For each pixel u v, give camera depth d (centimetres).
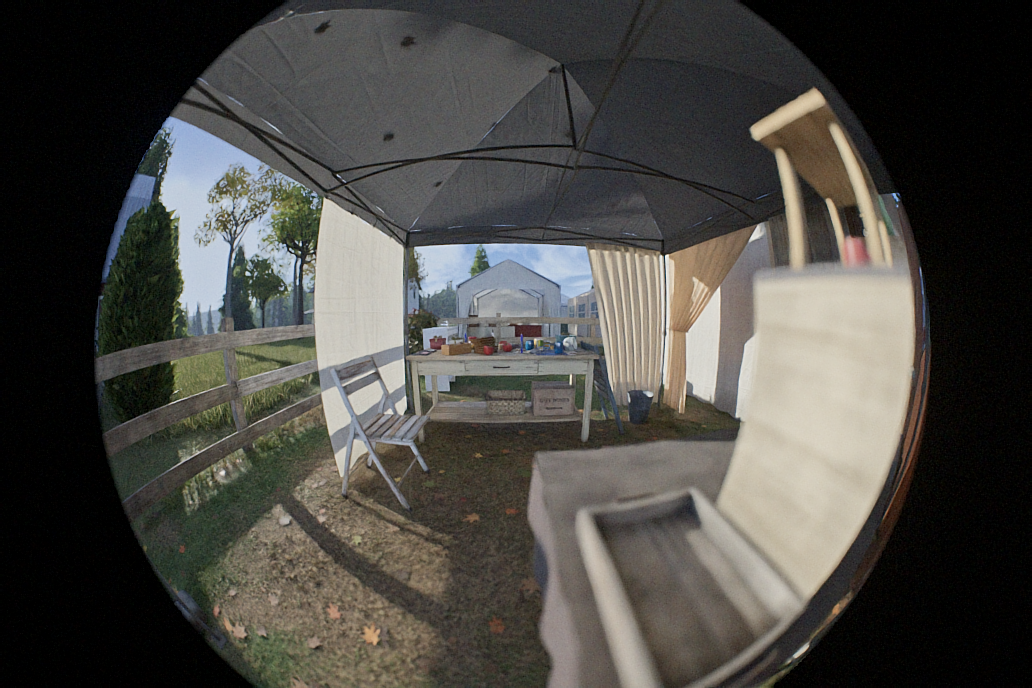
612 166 183.4
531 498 66.0
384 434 126.8
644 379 284.4
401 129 109.8
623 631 15.2
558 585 27.8
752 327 200.0
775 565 13.8
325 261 130.2
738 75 35.3
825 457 12.6
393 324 248.2
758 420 26.4
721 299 248.8
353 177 132.2
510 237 266.0
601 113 137.0
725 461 51.6
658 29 31.1
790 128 10.9
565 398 228.6
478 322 567.0
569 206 231.5
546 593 36.9
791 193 18.2
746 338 210.2
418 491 145.1
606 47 63.7
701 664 7.3
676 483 47.9
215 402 108.9
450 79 86.6
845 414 10.6
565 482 54.3
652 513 37.8
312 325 253.2
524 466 181.1
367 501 127.0
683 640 12.3
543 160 182.2
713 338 269.8
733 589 16.4
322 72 40.3
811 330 16.9
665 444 67.3
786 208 88.0
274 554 62.6
